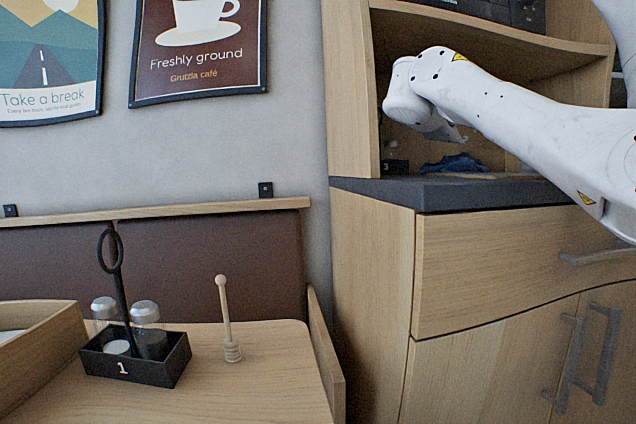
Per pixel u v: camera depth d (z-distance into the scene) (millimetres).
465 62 321
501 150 692
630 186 157
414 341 333
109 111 744
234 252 799
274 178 850
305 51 808
